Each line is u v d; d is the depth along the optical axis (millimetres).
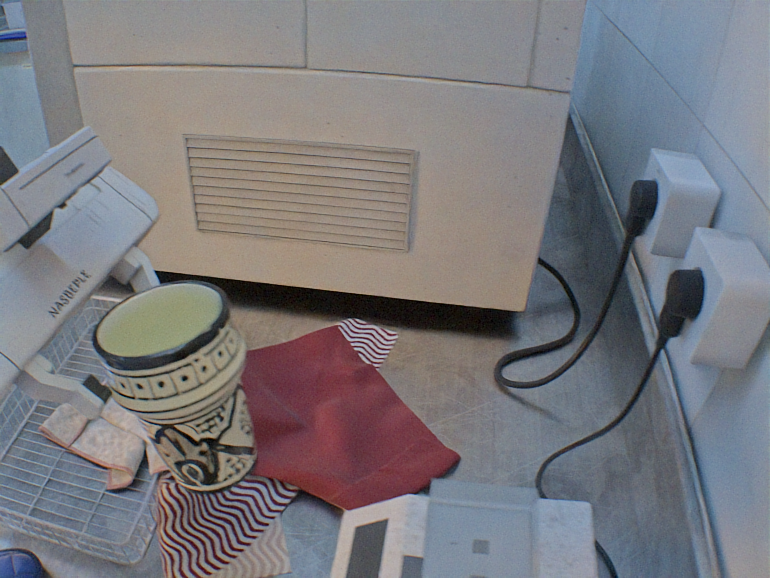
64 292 310
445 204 646
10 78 2053
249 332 713
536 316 751
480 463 571
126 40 578
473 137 595
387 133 607
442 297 722
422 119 592
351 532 452
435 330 726
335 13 538
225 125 626
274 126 619
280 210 681
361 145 617
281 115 610
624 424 597
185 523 479
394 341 704
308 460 548
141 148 656
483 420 615
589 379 663
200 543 480
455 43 540
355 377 645
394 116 594
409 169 625
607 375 668
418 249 686
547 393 646
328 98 592
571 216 953
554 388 652
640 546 490
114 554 451
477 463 571
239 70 587
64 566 455
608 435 597
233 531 499
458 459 563
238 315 737
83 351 673
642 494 511
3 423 576
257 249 719
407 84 572
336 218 676
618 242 712
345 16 539
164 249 741
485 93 565
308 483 523
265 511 518
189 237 723
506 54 539
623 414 487
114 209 366
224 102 610
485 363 682
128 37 576
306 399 621
